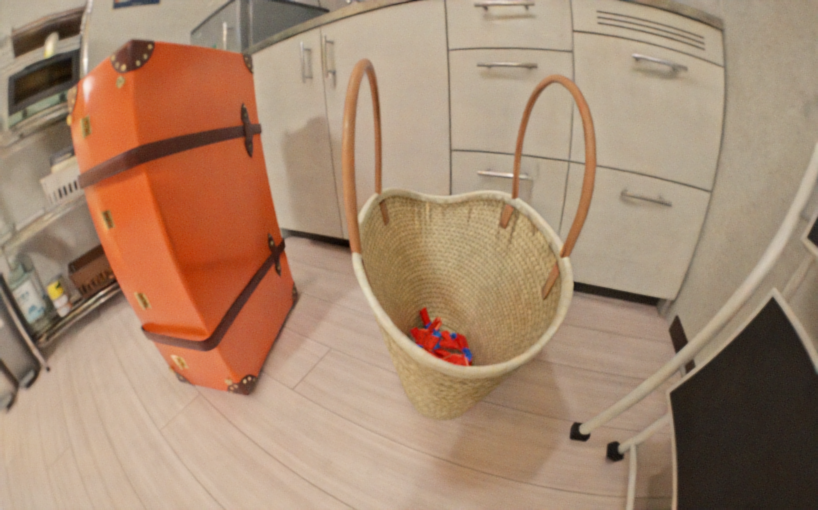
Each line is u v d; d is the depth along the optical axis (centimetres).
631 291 66.0
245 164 56.3
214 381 50.3
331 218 102.6
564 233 69.0
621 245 62.7
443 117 69.2
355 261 32.2
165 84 29.0
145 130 27.3
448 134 70.9
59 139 53.2
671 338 57.2
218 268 47.3
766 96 18.4
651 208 55.0
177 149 34.5
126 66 20.7
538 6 45.5
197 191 41.0
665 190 51.3
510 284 51.2
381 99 73.7
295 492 36.0
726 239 38.7
